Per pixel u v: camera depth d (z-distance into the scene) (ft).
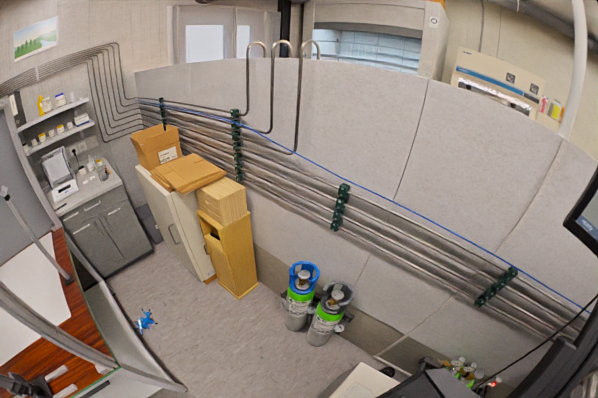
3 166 2.005
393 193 2.306
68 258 2.883
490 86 5.380
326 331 3.846
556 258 1.218
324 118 2.381
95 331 2.034
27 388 0.756
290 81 2.375
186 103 3.841
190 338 4.581
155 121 5.492
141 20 4.153
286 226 3.870
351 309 3.961
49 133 3.689
